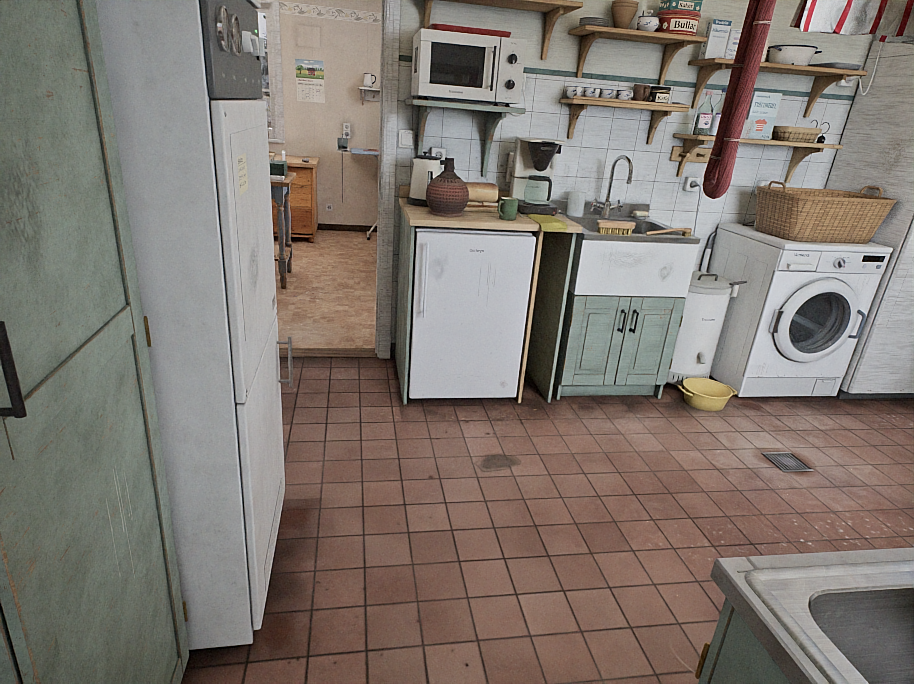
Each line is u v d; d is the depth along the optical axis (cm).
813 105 314.2
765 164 325.9
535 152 269.5
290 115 593.0
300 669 148.3
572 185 312.2
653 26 269.0
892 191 295.6
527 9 272.9
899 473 258.6
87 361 86.1
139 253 108.8
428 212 261.8
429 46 242.1
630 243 269.9
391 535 196.0
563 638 162.9
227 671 146.5
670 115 290.1
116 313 98.1
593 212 317.7
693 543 204.2
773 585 67.0
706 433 278.4
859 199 282.7
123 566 102.1
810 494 238.0
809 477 249.7
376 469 230.5
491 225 251.1
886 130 299.3
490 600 173.4
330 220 639.8
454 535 198.4
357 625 161.7
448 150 294.5
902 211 290.2
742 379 311.9
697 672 76.0
